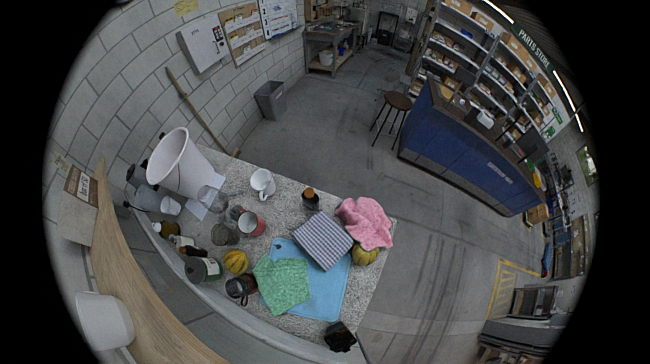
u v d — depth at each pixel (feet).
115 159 1.376
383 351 3.183
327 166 5.638
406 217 4.920
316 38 5.847
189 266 1.293
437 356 2.700
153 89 1.722
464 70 1.851
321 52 7.211
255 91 5.350
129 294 0.231
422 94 4.096
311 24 5.320
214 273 1.499
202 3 1.164
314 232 1.706
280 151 5.905
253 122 6.193
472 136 3.064
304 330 1.440
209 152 2.400
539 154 1.548
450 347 2.756
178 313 0.774
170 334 0.217
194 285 1.338
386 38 10.775
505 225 4.509
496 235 4.386
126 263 0.284
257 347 0.980
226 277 1.661
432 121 3.537
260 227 1.771
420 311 3.663
